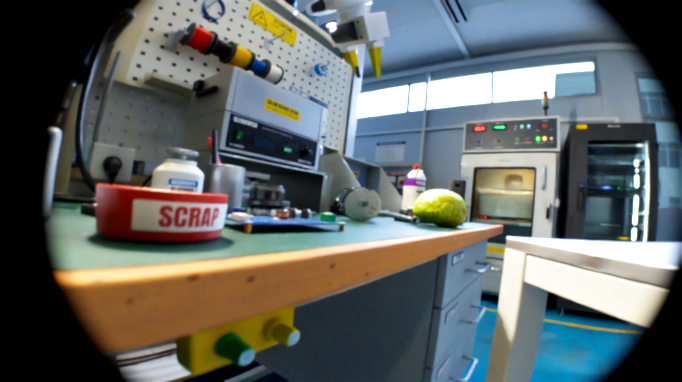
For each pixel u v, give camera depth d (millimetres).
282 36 907
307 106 675
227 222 285
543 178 1987
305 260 144
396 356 515
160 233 136
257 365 1075
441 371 522
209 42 630
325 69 1032
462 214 501
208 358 129
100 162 486
